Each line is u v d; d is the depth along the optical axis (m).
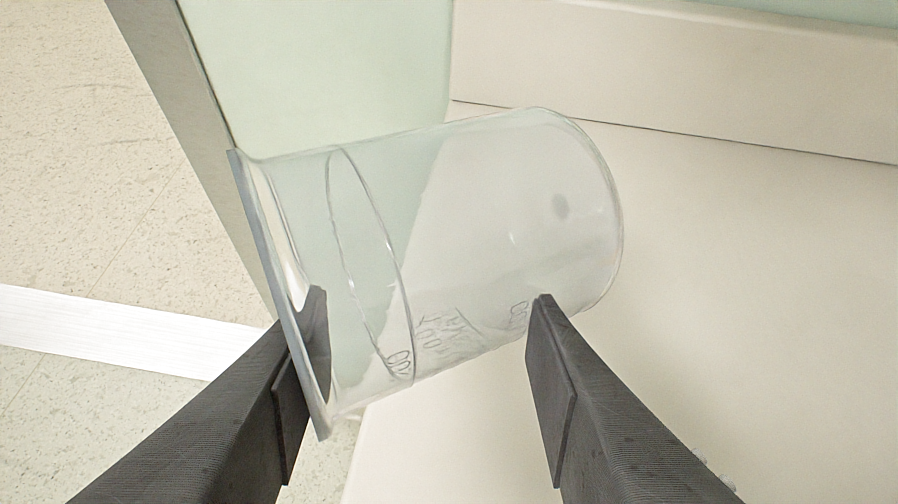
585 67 0.337
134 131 1.615
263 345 0.092
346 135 0.451
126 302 1.245
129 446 1.045
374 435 0.227
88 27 1.950
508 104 0.371
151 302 1.249
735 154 0.361
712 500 0.065
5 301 1.225
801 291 0.291
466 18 0.322
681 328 0.271
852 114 0.334
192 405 0.076
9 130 1.583
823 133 0.349
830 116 0.338
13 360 1.139
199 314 1.237
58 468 1.012
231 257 1.345
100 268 1.299
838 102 0.329
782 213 0.328
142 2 0.366
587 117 0.369
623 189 0.332
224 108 0.448
